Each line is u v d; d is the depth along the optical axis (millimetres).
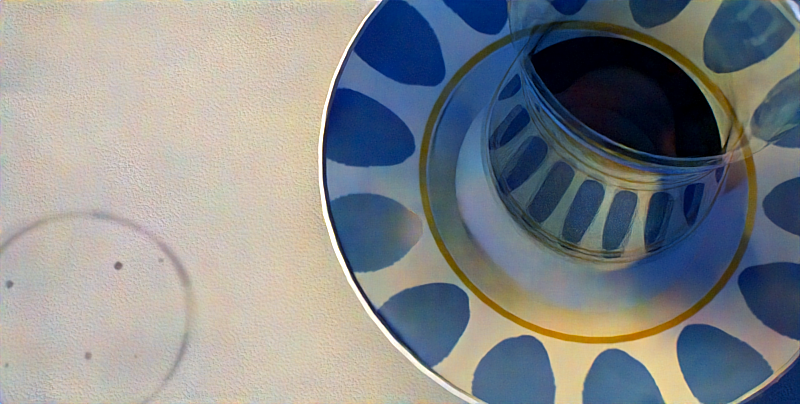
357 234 359
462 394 346
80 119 386
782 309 354
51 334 370
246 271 375
